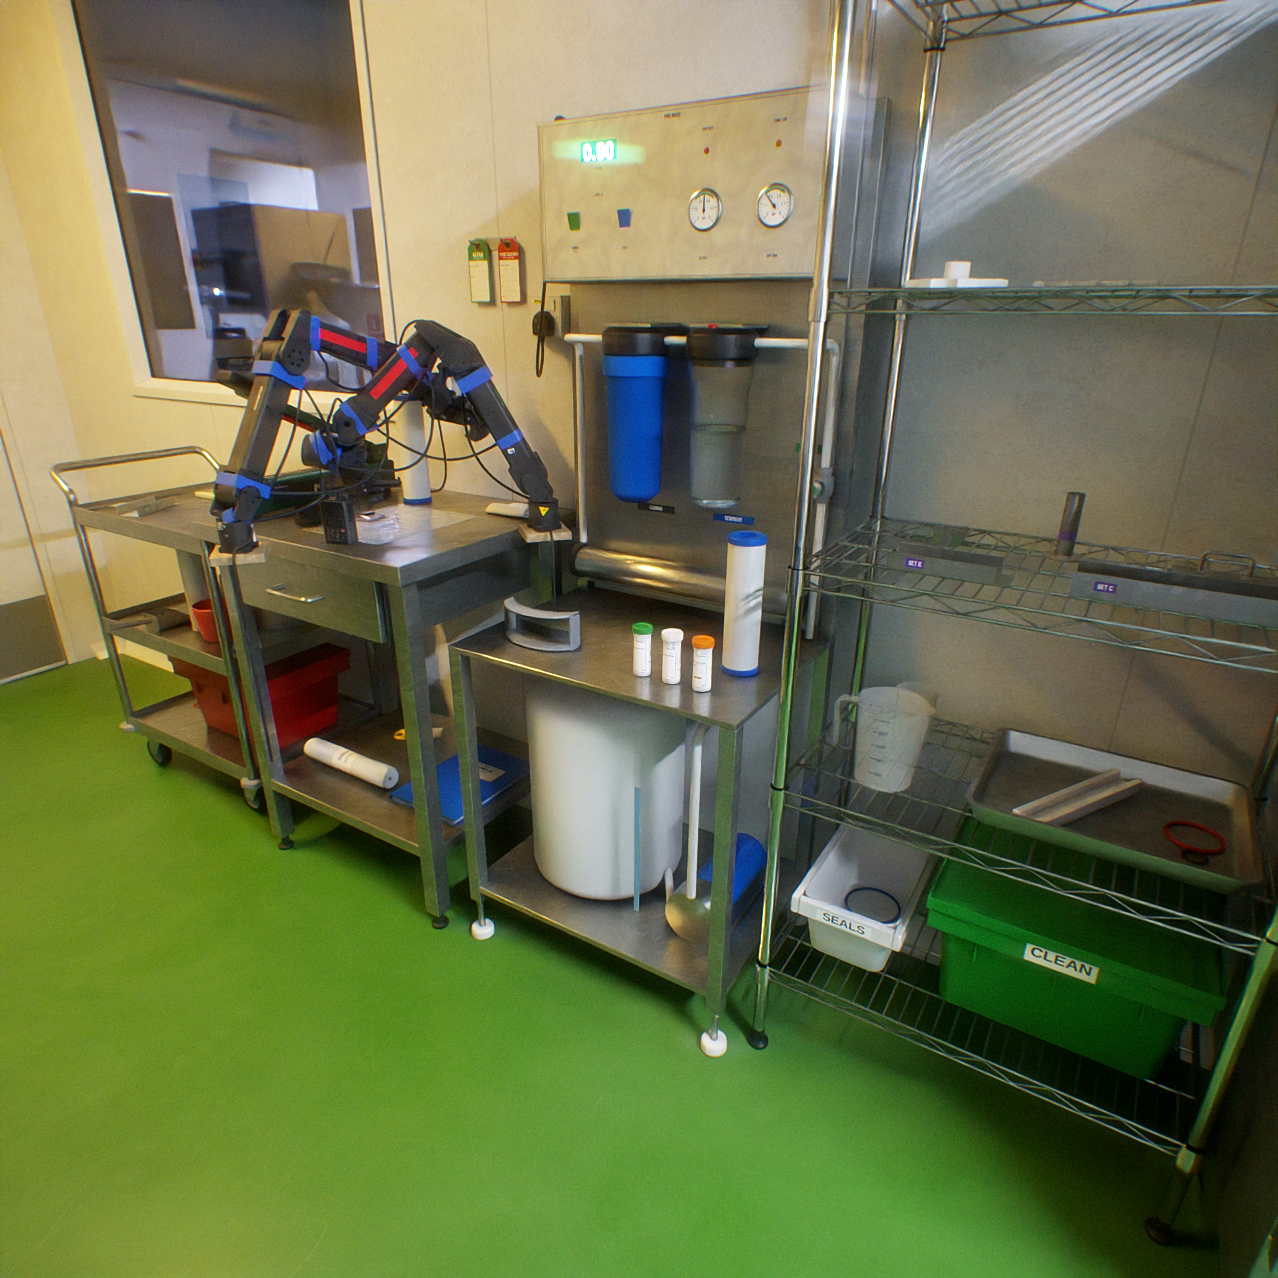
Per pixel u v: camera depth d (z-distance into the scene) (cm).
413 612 159.3
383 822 189.4
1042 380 136.3
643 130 135.9
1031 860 144.2
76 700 297.6
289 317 152.4
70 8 239.4
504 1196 131.6
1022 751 146.8
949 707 163.3
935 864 158.5
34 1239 125.2
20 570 306.1
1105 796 130.4
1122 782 136.9
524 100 169.0
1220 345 122.5
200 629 220.3
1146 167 120.4
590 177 143.6
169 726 243.6
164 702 255.5
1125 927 128.6
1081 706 150.0
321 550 159.9
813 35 137.5
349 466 160.1
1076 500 123.3
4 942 183.8
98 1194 131.6
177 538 197.7
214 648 216.9
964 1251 124.2
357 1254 123.4
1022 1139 141.1
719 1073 153.0
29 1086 149.8
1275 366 120.0
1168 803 132.6
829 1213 129.3
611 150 139.9
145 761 257.7
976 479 146.8
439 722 235.5
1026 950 128.2
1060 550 126.8
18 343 290.8
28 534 305.8
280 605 178.2
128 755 261.1
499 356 193.8
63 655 324.9
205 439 267.5
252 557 150.1
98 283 270.7
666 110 132.8
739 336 138.4
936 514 152.4
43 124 258.3
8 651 308.3
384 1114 144.9
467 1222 127.8
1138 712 145.2
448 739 226.2
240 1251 123.7
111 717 285.3
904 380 147.7
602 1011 166.5
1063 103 123.0
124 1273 120.8
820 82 139.3
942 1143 140.3
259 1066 154.0
